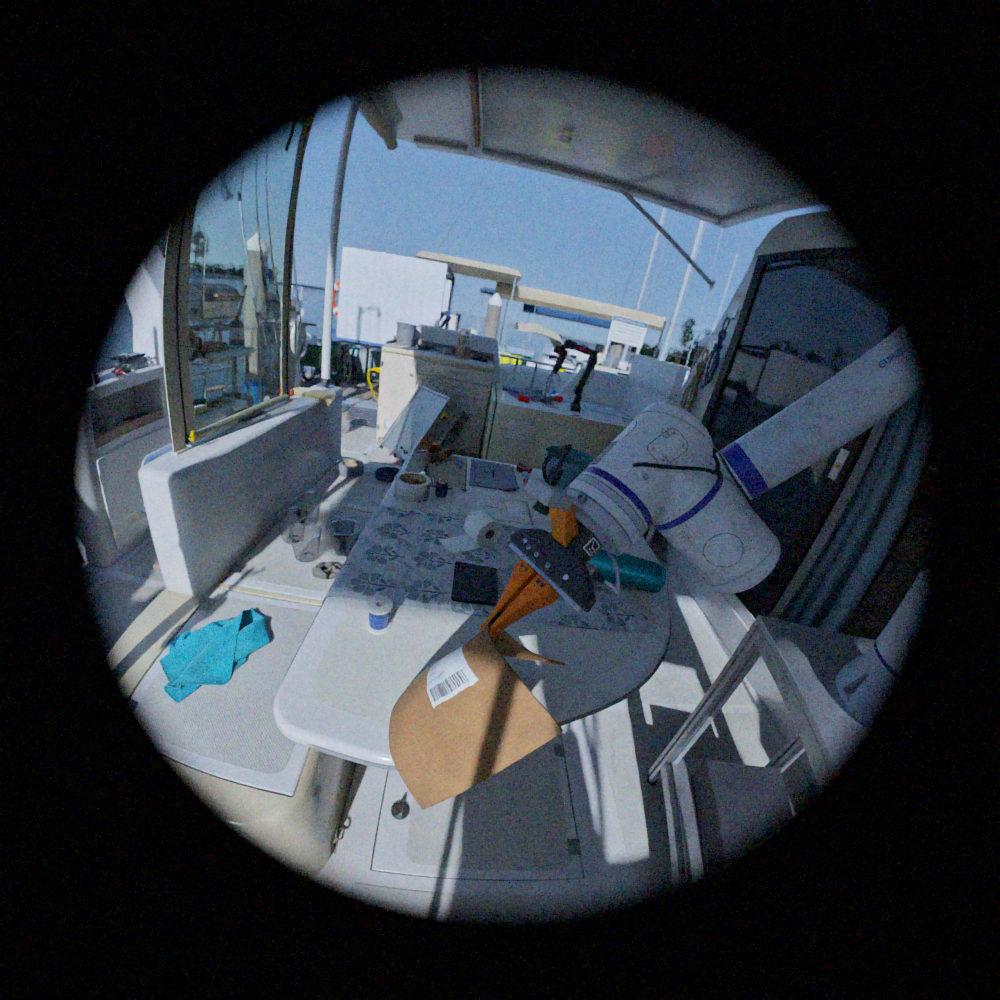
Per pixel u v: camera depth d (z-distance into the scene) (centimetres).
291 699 47.2
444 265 381.9
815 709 60.1
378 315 399.2
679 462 39.6
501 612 41.5
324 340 159.6
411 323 342.7
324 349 161.2
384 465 188.5
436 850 85.7
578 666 63.0
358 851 81.1
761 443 48.4
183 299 75.0
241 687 71.7
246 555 109.3
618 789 109.2
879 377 40.0
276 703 46.2
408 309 399.1
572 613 74.9
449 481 119.8
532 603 40.1
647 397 324.7
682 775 101.7
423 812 94.0
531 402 308.0
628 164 186.2
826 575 158.8
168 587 88.3
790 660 71.7
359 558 77.2
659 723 134.3
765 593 163.9
